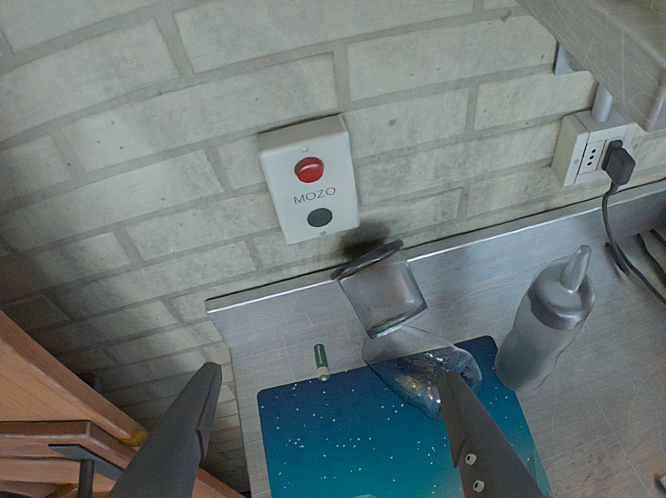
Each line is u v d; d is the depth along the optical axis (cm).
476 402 14.0
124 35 34.7
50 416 43.7
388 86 44.2
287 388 64.2
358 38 40.1
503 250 65.3
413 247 63.1
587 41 18.2
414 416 60.0
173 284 58.8
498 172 56.8
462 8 39.4
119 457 49.0
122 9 33.1
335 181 47.5
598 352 61.6
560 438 55.9
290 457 58.7
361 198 54.8
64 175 42.9
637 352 60.6
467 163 54.1
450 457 56.4
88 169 43.2
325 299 64.5
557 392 59.4
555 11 19.7
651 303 64.4
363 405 61.6
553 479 53.1
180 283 59.0
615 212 64.9
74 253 51.1
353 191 49.1
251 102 42.3
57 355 65.4
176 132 42.8
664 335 61.3
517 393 60.1
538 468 53.9
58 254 50.6
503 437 12.6
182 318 65.0
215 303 61.6
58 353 65.0
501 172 56.9
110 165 43.7
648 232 71.5
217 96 41.0
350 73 42.4
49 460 50.4
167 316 63.7
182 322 65.7
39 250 49.5
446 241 62.9
